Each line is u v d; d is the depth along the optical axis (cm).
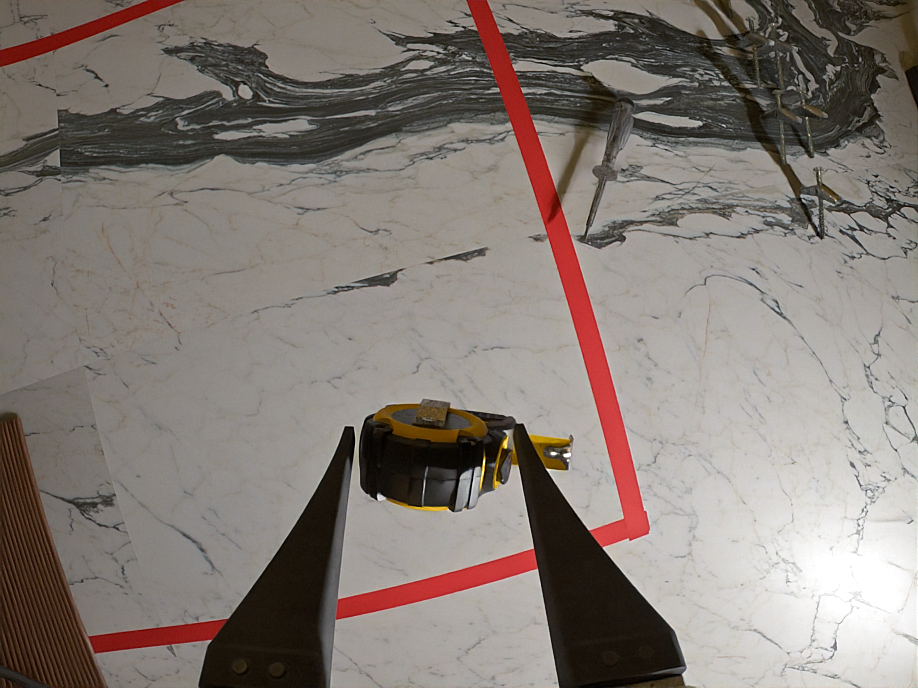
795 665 44.0
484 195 43.7
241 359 42.3
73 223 41.7
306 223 42.9
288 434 42.3
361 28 43.7
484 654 42.5
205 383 42.0
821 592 44.4
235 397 42.1
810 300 45.2
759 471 44.3
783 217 45.3
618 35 45.0
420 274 43.3
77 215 41.7
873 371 45.4
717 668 43.6
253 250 42.6
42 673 39.5
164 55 42.6
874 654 44.6
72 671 39.7
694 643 43.5
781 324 44.9
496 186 43.8
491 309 43.5
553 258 43.9
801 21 46.5
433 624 42.4
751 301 44.8
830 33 46.7
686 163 44.9
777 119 45.7
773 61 46.0
